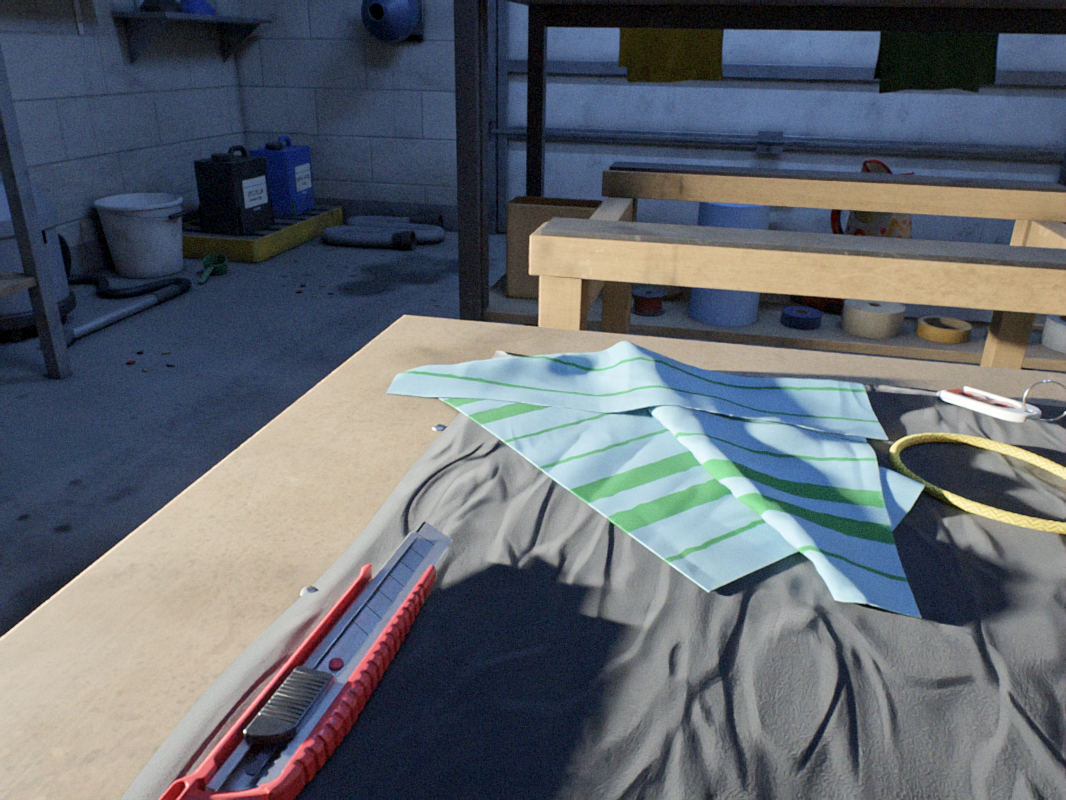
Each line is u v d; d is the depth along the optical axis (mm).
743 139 3229
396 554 335
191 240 3086
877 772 247
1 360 2092
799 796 239
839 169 3224
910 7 1706
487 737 258
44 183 2630
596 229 787
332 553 352
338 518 379
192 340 2256
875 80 3054
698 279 764
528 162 2004
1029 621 315
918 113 3085
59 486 1500
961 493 407
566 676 284
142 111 3040
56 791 237
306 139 3646
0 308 2149
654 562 348
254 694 272
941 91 3040
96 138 2830
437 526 371
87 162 2801
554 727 262
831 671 288
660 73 1986
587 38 3254
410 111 3490
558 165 3472
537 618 313
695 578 336
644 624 310
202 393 1913
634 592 329
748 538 364
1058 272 691
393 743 255
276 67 3551
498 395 506
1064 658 295
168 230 2830
